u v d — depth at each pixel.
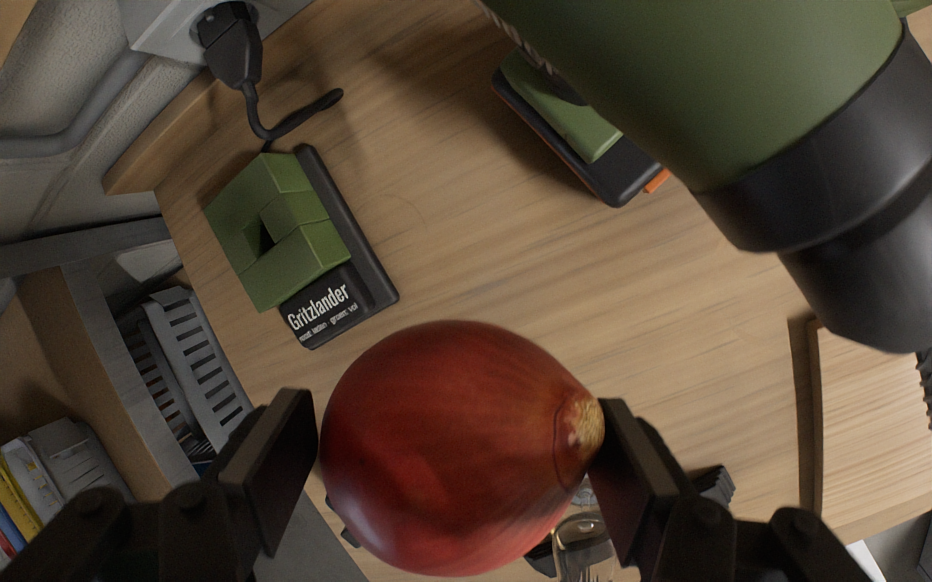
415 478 0.078
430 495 0.077
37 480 0.390
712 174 0.066
